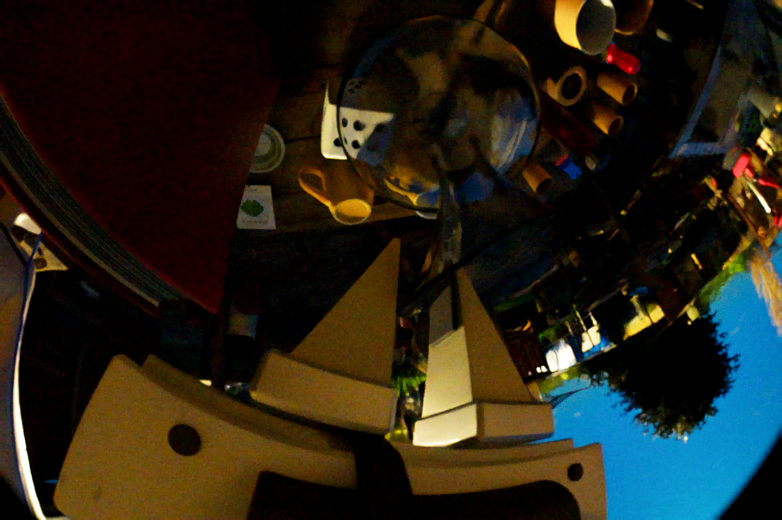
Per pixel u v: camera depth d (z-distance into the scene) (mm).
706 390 4864
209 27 144
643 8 250
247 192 472
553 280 3594
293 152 433
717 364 5187
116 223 65
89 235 69
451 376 71
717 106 477
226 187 149
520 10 307
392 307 75
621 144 1699
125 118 73
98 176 59
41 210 53
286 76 340
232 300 2182
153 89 91
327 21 297
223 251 131
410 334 2781
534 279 3394
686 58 385
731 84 370
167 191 96
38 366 802
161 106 97
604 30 244
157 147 93
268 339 2699
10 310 96
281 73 325
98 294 1750
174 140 105
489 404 53
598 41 257
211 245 121
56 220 59
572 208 2230
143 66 83
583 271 3538
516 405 54
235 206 156
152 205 85
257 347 2751
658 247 1684
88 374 1502
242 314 2127
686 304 3715
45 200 52
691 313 3775
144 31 81
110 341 2024
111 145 66
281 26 290
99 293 1795
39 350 879
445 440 54
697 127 561
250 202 490
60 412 800
